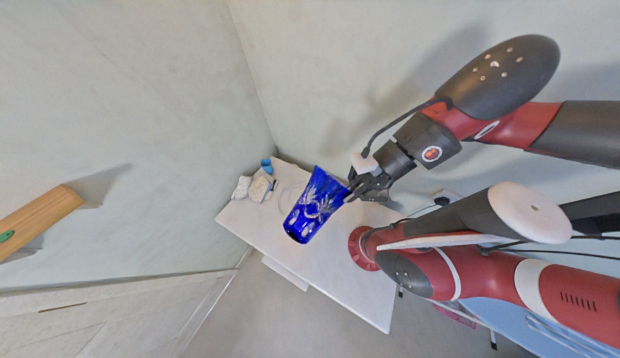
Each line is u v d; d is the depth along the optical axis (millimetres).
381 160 256
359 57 415
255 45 533
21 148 263
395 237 384
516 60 152
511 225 161
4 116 239
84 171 342
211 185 695
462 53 321
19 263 306
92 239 398
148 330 693
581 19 233
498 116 175
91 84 305
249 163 881
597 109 185
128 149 396
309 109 649
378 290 597
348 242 687
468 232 200
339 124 635
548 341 505
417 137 199
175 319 835
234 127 682
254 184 798
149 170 456
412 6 303
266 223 735
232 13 483
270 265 649
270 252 663
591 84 275
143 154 428
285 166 940
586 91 283
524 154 409
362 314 555
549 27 252
